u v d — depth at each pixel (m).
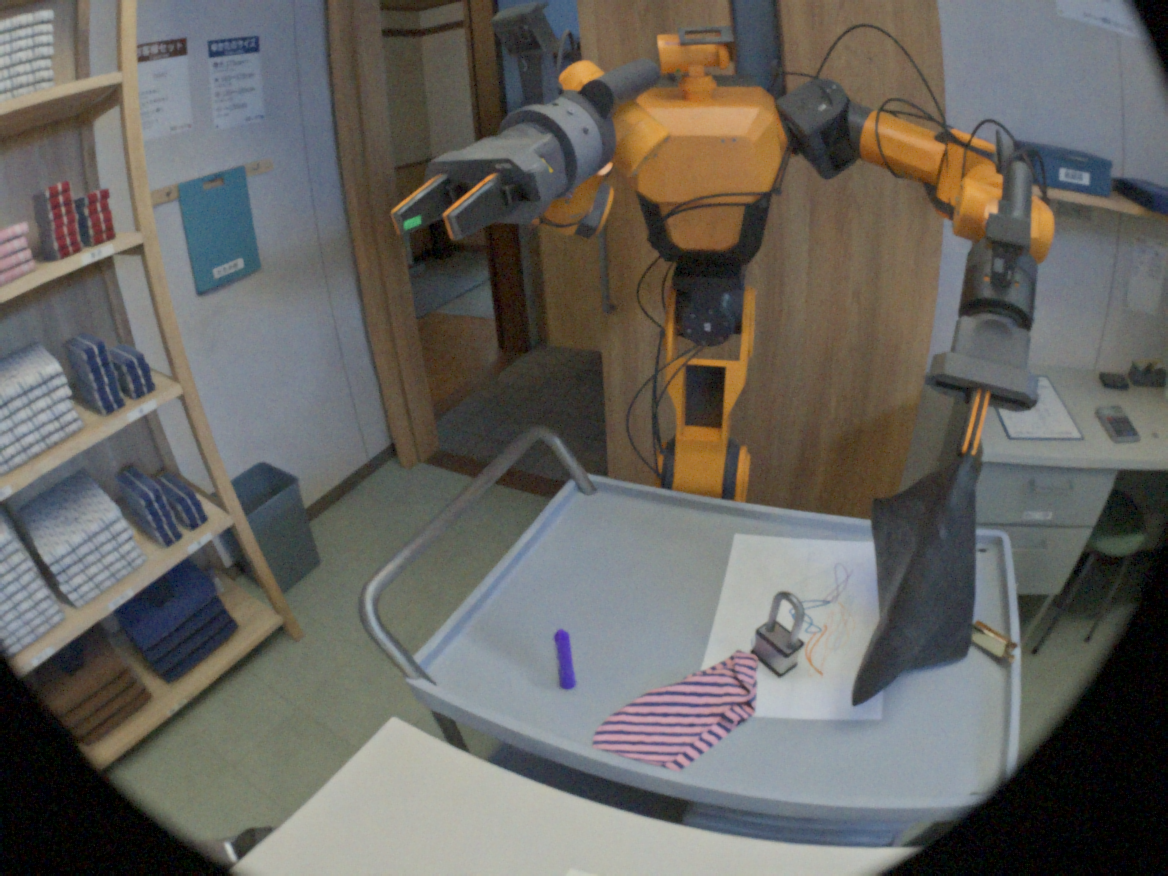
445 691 0.520
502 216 0.450
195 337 1.598
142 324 1.419
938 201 0.730
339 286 2.147
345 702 1.277
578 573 0.717
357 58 1.877
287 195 1.877
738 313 1.123
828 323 1.427
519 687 0.546
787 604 0.614
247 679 1.304
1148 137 0.829
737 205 0.936
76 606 0.884
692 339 1.162
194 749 1.004
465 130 5.279
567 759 0.455
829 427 1.514
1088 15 0.820
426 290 4.666
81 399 1.097
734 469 1.165
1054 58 0.933
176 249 1.508
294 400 1.986
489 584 0.680
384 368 2.230
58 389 0.904
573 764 0.455
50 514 0.962
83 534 0.930
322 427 2.115
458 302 4.349
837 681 0.487
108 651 0.974
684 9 1.318
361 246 2.067
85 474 1.151
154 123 1.364
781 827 0.478
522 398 2.922
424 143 5.417
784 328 1.489
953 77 1.106
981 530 0.614
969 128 1.130
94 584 0.929
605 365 1.783
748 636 0.579
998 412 1.039
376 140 2.026
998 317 0.440
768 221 1.417
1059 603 1.134
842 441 1.508
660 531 0.780
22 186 0.996
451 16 4.923
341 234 2.128
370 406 2.347
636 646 0.591
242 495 1.746
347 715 1.234
